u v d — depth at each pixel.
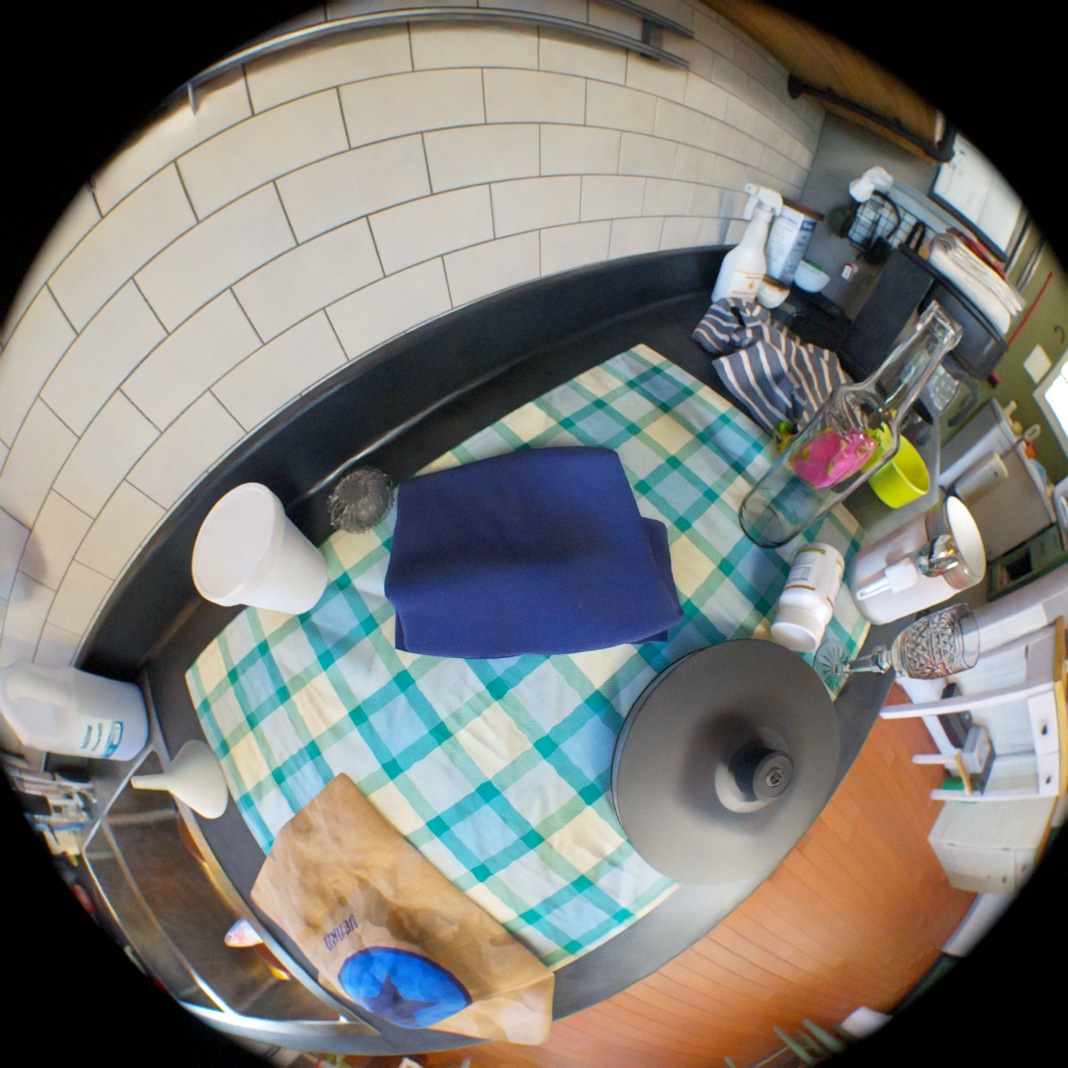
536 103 0.138
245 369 0.199
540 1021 0.097
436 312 0.299
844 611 0.273
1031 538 0.847
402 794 0.215
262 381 0.220
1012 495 0.850
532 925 0.167
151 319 0.099
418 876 0.180
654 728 0.212
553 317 0.382
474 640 0.252
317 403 0.262
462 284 0.290
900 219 0.217
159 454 0.172
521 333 0.372
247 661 0.251
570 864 0.193
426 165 0.160
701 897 0.172
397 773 0.222
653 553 0.285
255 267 0.142
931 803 0.684
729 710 0.213
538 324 0.376
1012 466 0.786
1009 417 0.829
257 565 0.184
